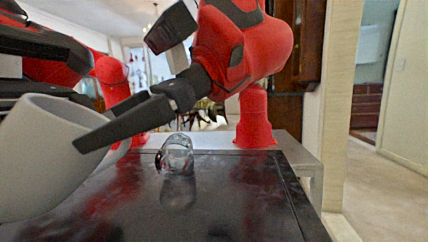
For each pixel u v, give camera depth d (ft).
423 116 5.816
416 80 6.010
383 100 7.210
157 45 0.733
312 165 1.652
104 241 0.653
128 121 0.513
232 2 0.791
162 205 0.828
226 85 0.744
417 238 3.686
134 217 0.760
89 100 0.946
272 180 0.989
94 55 2.300
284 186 0.936
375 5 10.973
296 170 1.684
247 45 0.794
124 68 2.216
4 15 1.305
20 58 0.823
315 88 4.423
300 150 2.014
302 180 5.555
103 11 13.792
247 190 0.908
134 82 23.104
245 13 0.799
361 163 6.766
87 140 0.494
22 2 12.639
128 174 1.161
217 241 0.618
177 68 0.715
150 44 0.778
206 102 13.170
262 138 2.170
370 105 10.899
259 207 0.776
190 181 1.030
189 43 24.649
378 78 11.651
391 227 3.917
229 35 0.576
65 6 13.019
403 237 3.696
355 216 4.203
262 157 1.311
